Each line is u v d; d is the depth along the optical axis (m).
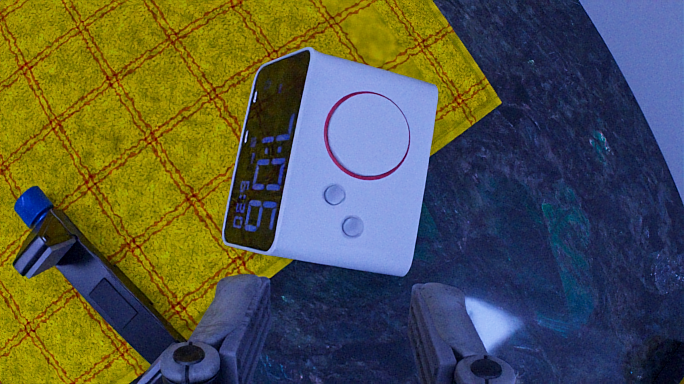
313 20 0.336
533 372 0.379
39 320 0.277
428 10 0.361
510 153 0.379
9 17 0.276
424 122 0.267
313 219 0.249
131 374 0.293
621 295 0.410
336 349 0.335
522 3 0.392
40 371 0.275
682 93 0.367
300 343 0.329
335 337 0.335
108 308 0.262
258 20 0.326
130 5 0.302
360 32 0.345
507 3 0.387
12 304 0.272
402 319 0.349
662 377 0.418
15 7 0.277
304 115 0.248
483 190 0.371
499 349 0.370
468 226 0.366
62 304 0.283
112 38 0.298
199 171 0.312
